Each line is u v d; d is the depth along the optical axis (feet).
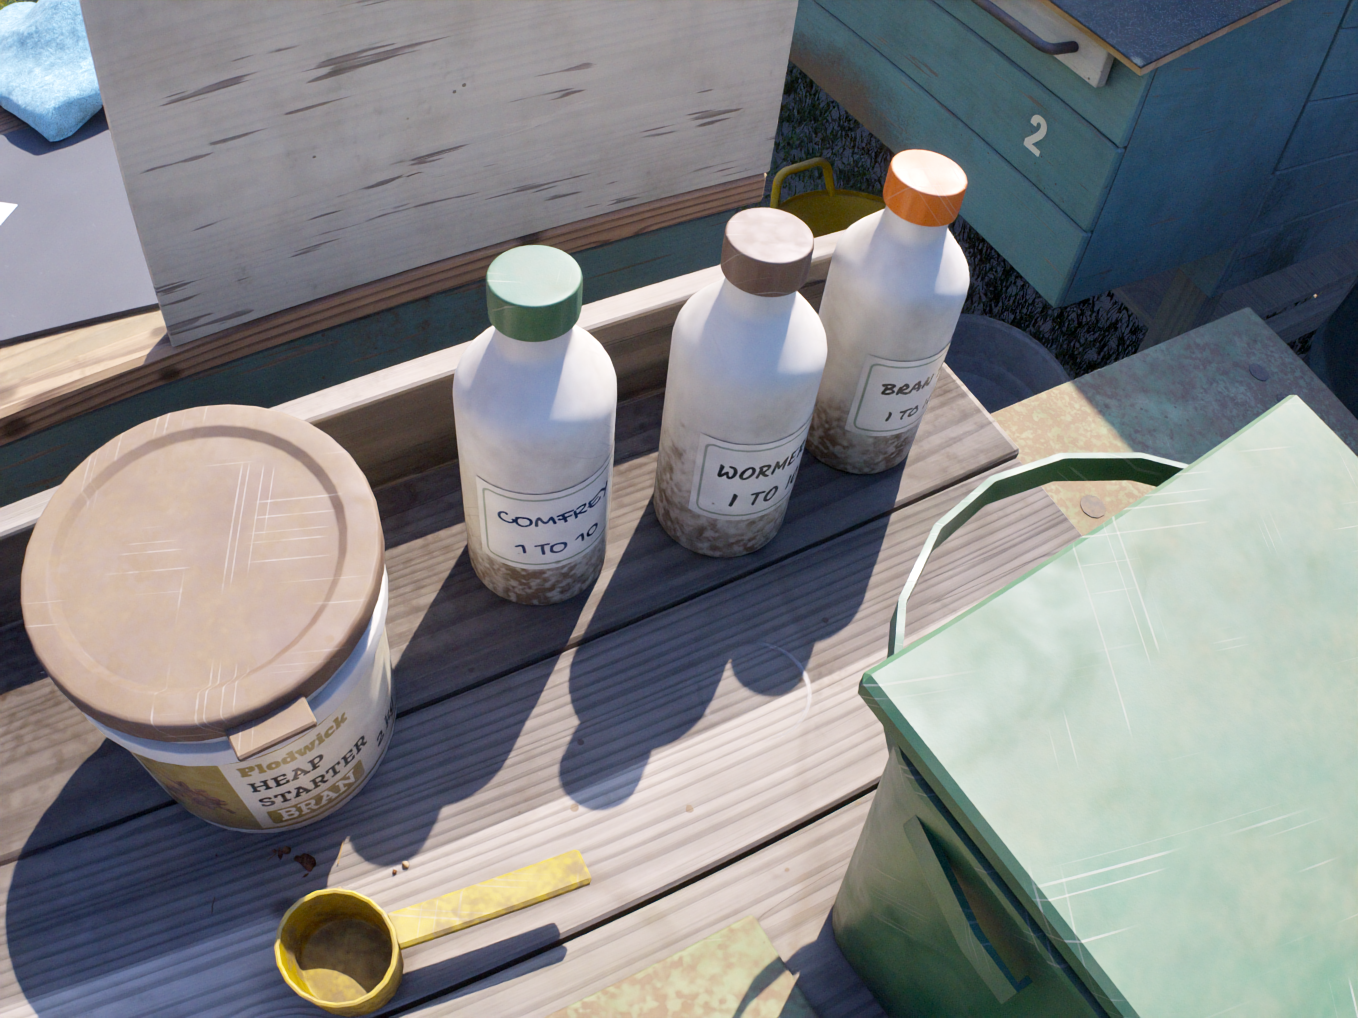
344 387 1.774
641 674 1.754
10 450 2.071
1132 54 2.936
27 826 1.465
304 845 1.518
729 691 1.747
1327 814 0.917
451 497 1.939
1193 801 0.924
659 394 2.129
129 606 1.254
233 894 1.455
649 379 2.095
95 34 1.535
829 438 1.993
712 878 1.549
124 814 1.510
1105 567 1.087
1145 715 0.980
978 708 0.976
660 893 1.539
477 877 1.519
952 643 1.018
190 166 1.829
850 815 1.627
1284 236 4.491
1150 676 1.008
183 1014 1.328
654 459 2.030
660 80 2.240
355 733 1.454
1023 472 1.347
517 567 1.722
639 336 1.986
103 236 2.295
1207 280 4.508
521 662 1.754
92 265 2.232
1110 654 1.021
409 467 1.937
